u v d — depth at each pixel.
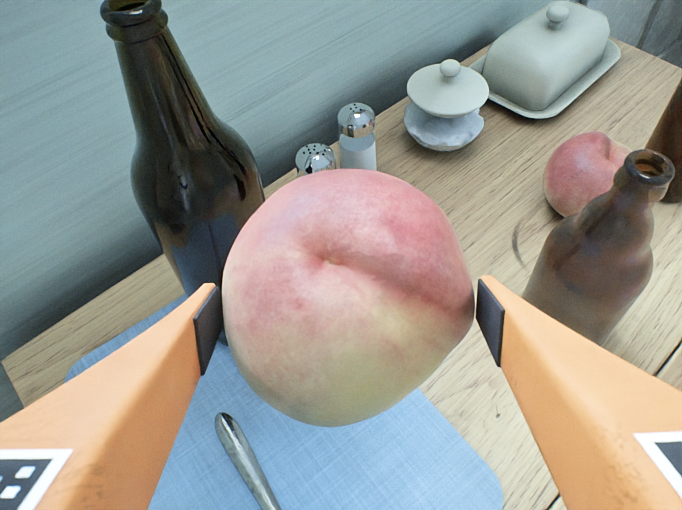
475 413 0.382
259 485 0.347
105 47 0.384
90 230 0.472
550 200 0.464
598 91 0.592
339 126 0.465
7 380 0.508
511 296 0.147
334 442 0.371
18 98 0.363
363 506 0.345
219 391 0.397
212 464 0.365
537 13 0.586
